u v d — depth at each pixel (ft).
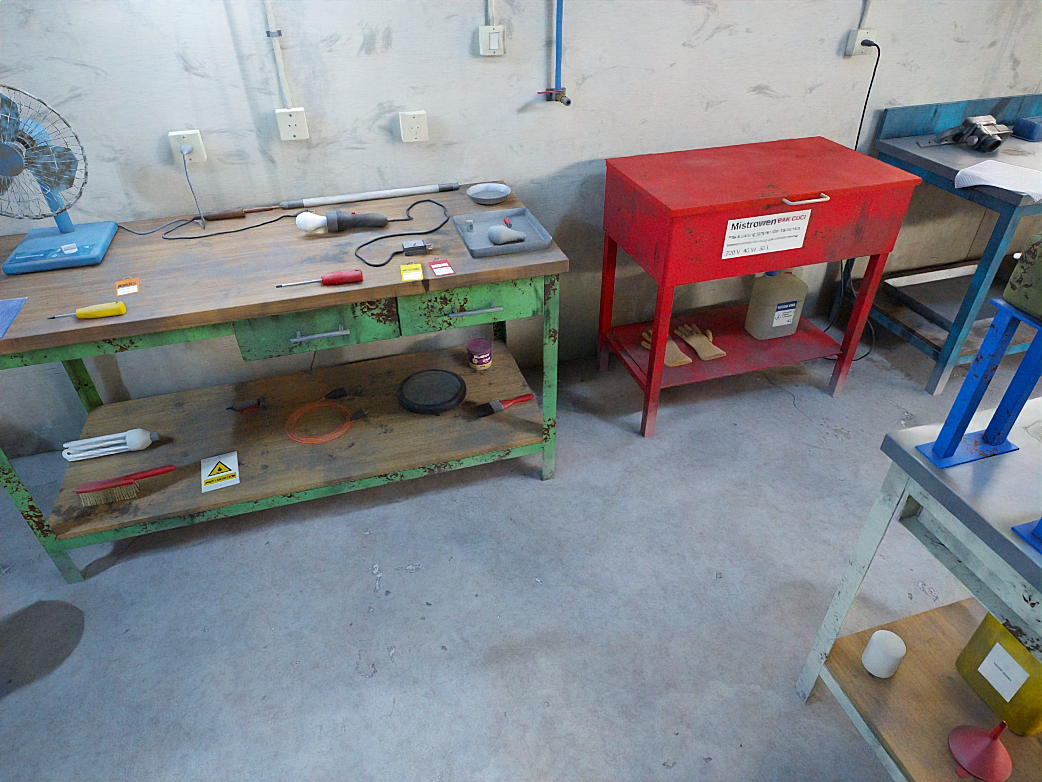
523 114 7.481
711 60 7.744
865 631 5.279
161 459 7.058
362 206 7.135
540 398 8.941
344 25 6.495
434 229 6.549
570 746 5.224
